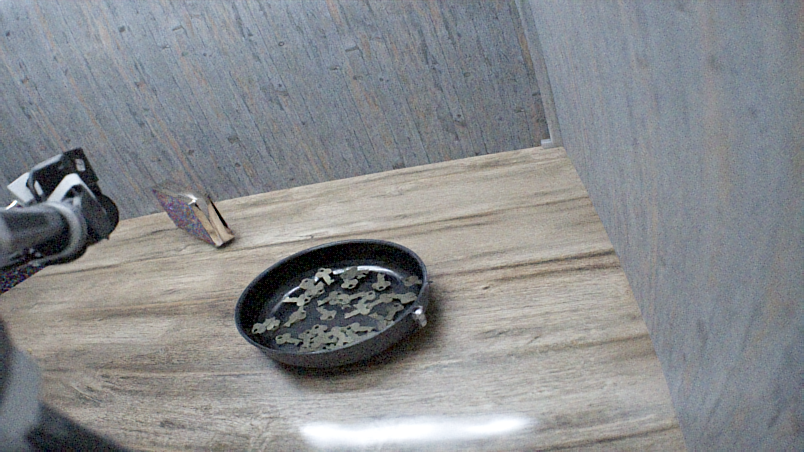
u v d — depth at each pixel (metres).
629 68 0.391
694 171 0.310
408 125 1.037
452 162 1.075
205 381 0.650
